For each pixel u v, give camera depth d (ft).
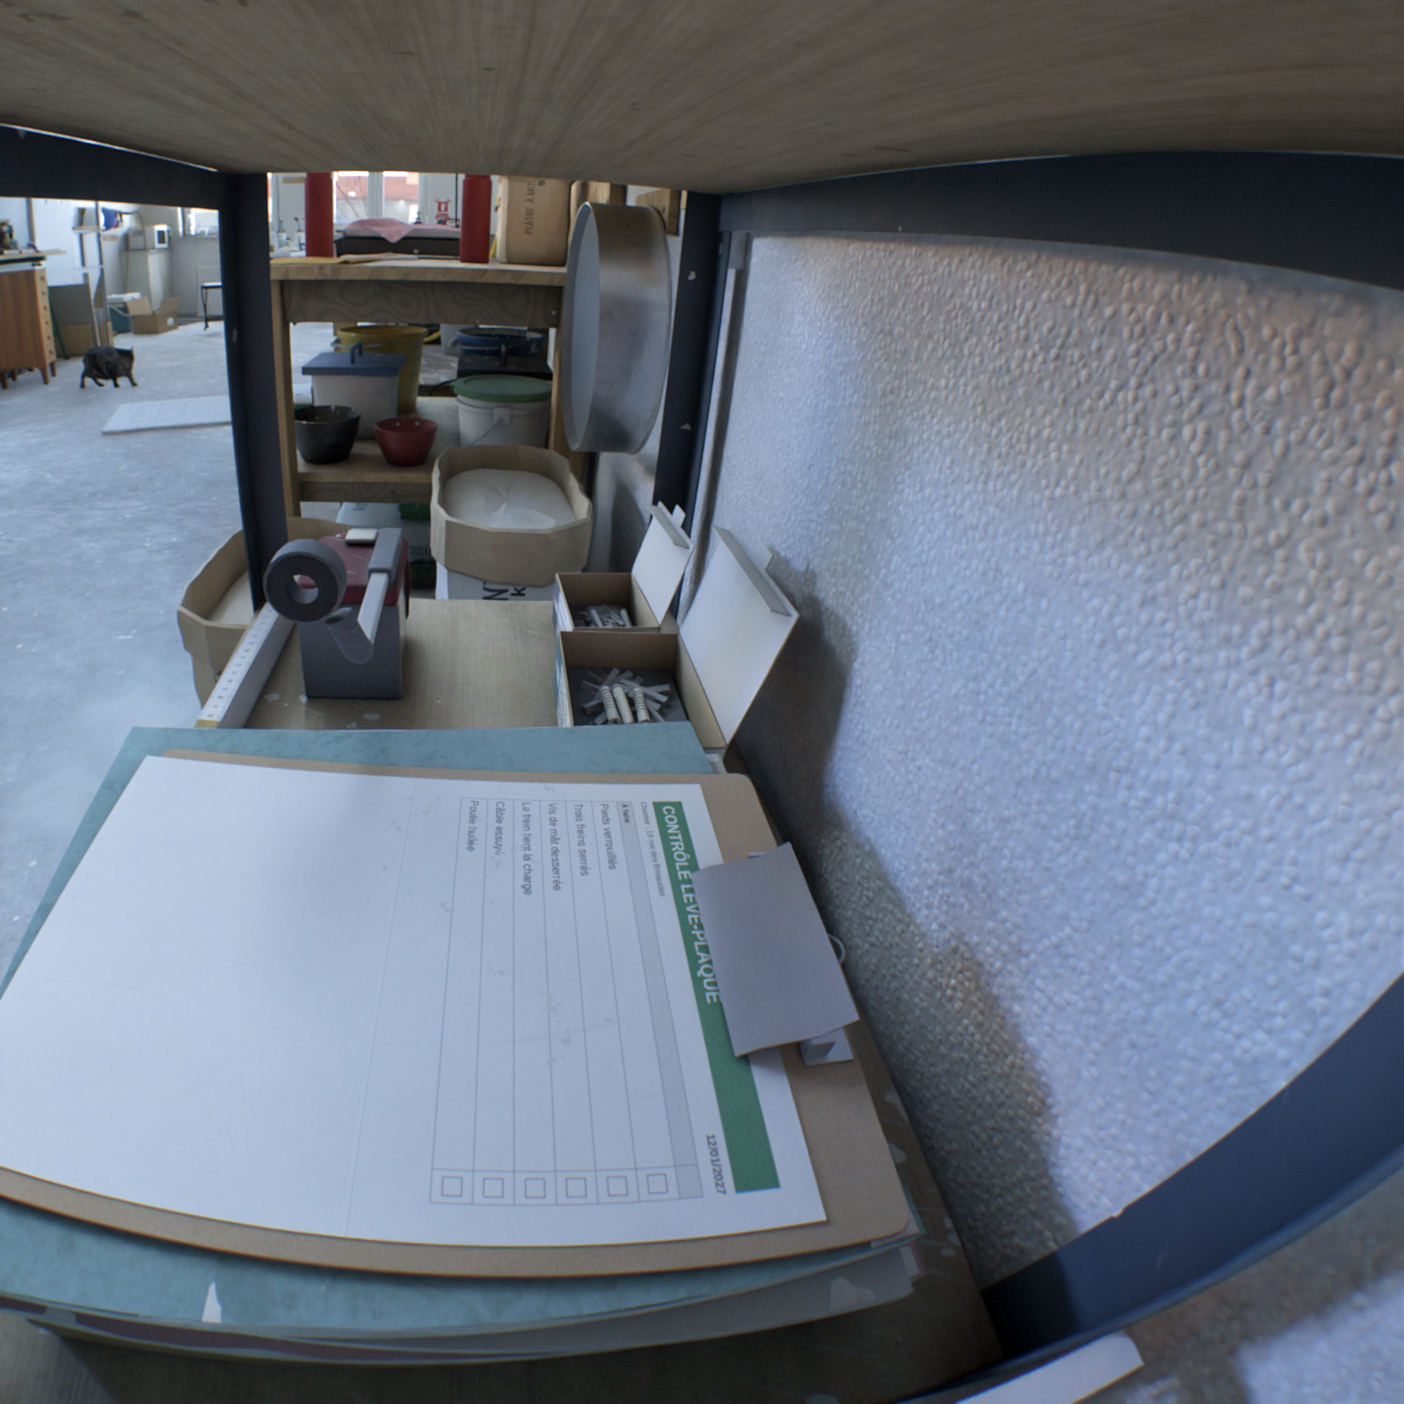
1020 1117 0.640
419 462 4.123
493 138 1.062
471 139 1.081
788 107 0.660
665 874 0.970
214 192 1.482
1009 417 0.805
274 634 1.784
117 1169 0.529
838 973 0.741
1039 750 0.733
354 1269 0.487
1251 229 0.397
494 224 24.103
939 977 0.859
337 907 0.885
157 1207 0.504
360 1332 0.439
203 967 0.773
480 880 0.949
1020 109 0.488
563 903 0.918
